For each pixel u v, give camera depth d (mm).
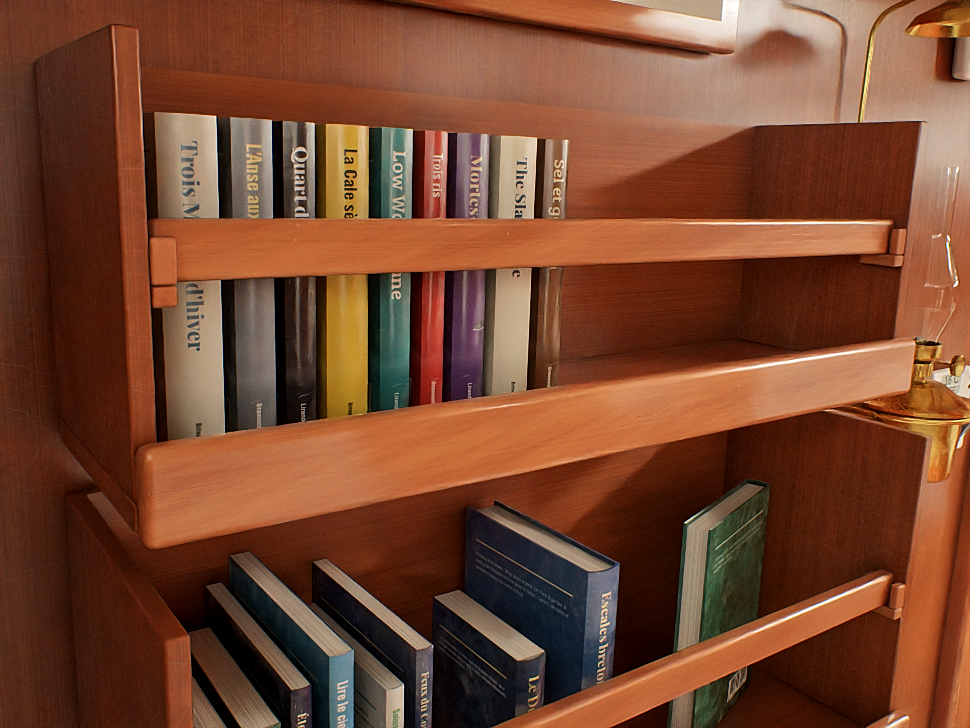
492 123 682
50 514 559
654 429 583
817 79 923
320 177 492
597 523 832
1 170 509
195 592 610
